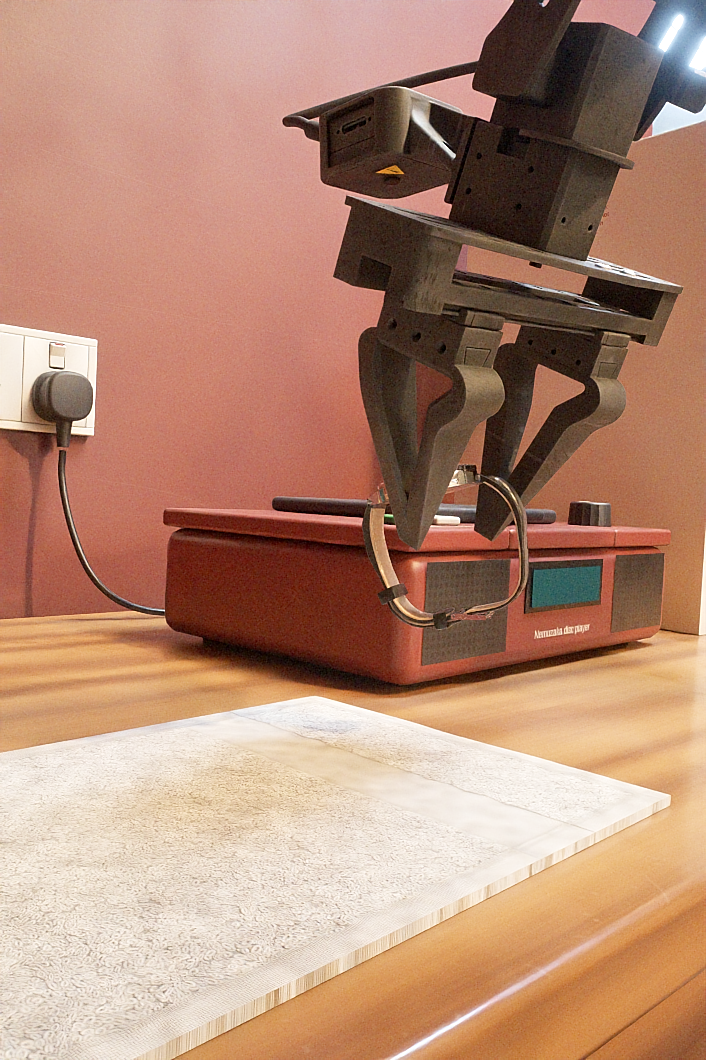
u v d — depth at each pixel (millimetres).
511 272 866
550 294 342
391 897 218
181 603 567
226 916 205
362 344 315
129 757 317
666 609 739
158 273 724
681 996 309
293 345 825
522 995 188
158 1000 170
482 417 298
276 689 453
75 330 678
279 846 246
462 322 281
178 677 470
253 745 339
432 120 344
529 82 284
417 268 259
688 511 725
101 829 252
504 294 287
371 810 277
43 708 394
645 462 755
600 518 640
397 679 450
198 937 195
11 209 639
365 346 314
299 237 822
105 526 705
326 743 347
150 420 727
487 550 503
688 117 4088
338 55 841
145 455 726
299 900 214
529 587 518
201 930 198
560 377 821
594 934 213
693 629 721
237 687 453
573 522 648
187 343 746
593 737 391
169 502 744
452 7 946
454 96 956
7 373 635
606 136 293
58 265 665
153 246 719
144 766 308
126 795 279
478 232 297
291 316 821
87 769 301
